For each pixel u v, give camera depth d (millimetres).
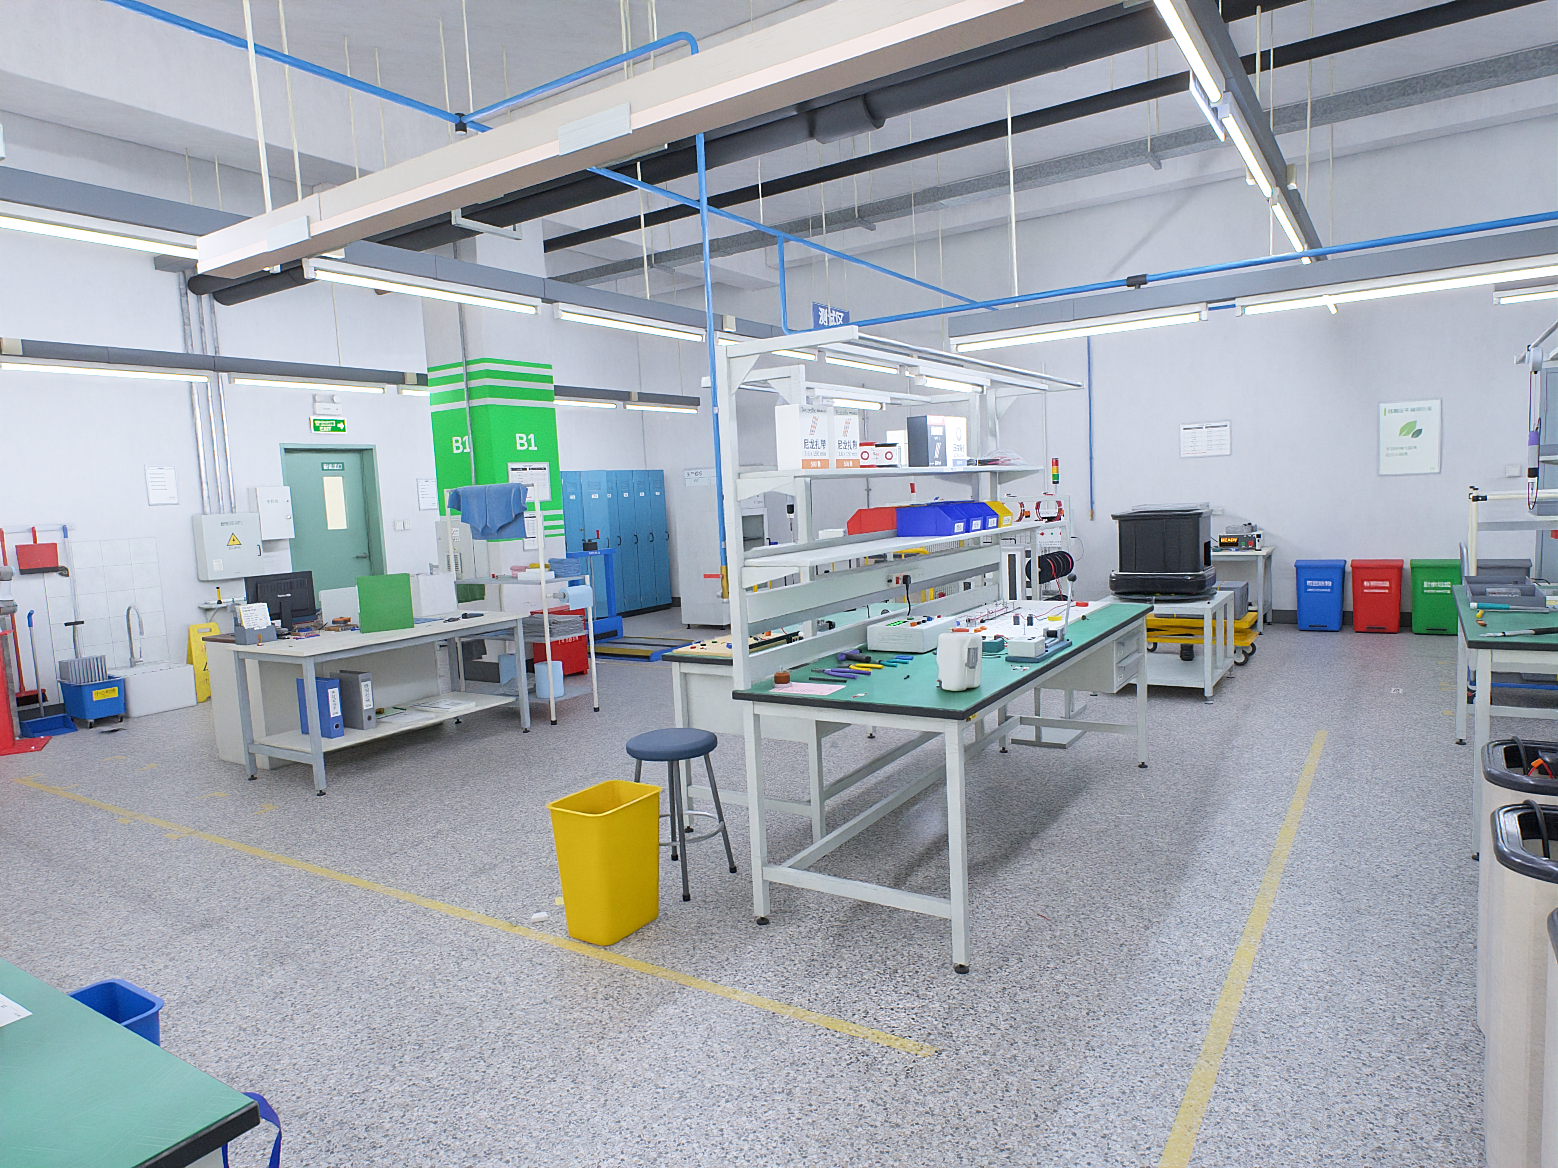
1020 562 7474
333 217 2561
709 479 12284
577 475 11156
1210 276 8905
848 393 4413
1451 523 8117
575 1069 2472
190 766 5744
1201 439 9099
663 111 1941
